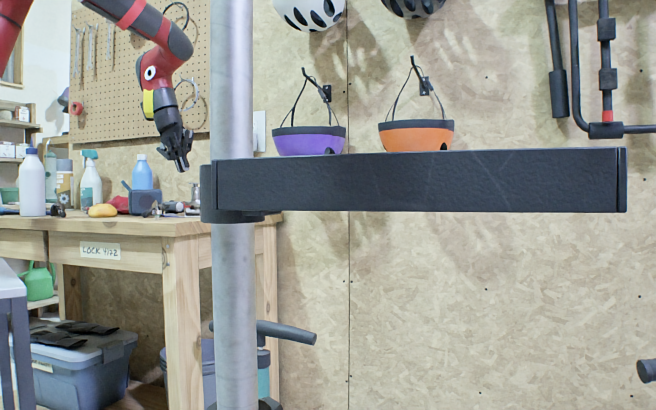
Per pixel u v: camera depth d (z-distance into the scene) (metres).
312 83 1.333
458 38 1.284
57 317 3.348
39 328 1.633
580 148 0.188
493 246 1.271
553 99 1.159
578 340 1.188
